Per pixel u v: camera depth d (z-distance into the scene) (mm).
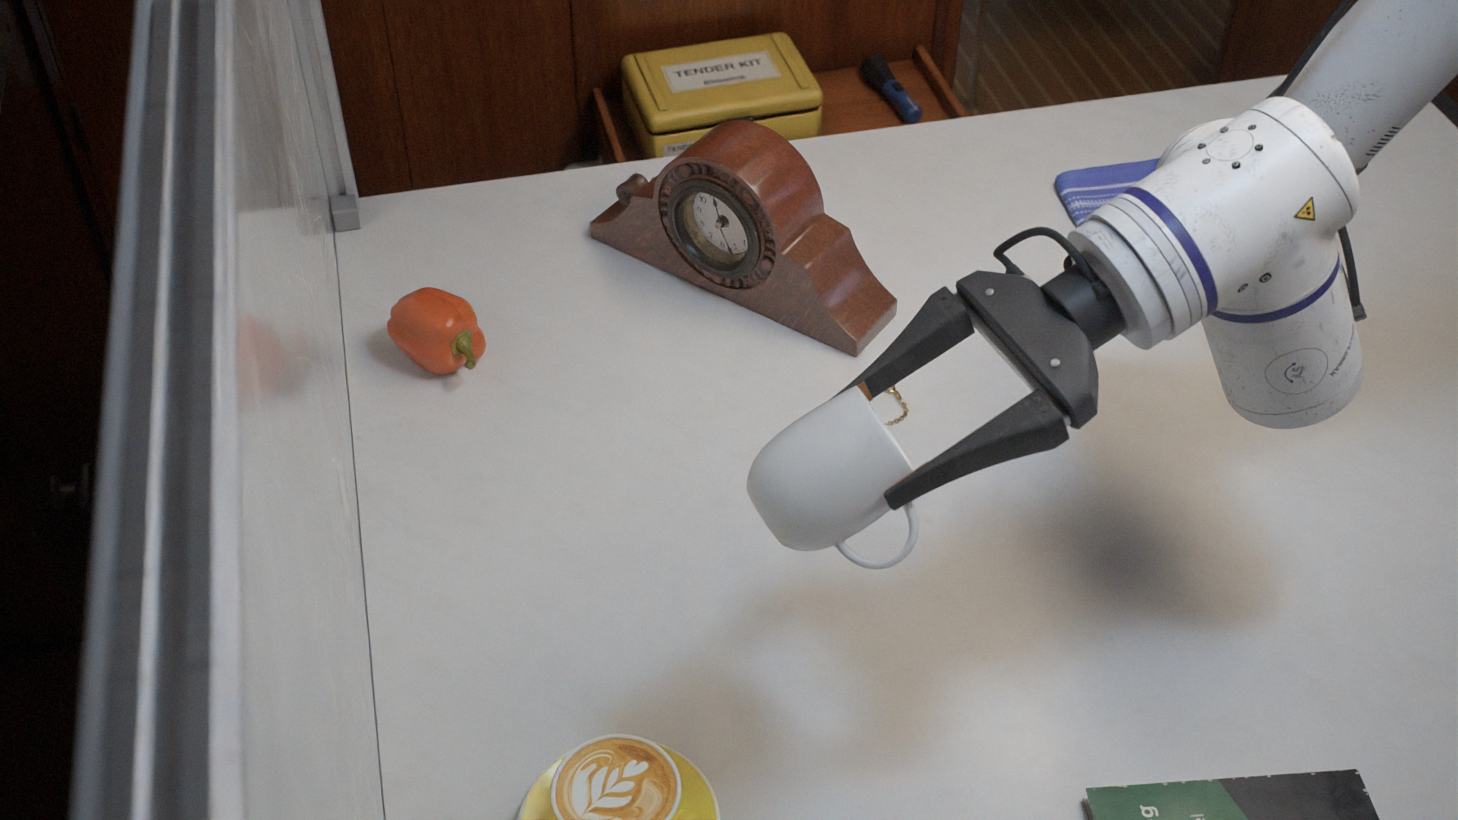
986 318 1056
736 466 1444
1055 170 1784
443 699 1256
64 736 1106
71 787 1054
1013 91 3365
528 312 1602
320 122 1636
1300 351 1080
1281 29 2685
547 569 1354
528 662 1282
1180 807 1167
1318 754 1220
